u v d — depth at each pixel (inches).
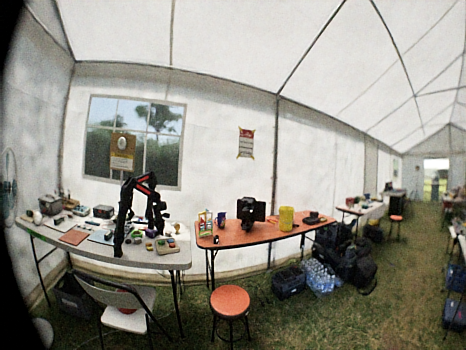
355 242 80.52
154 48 49.11
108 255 21.88
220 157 68.73
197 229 52.07
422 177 192.96
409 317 26.69
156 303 40.08
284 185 84.93
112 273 39.76
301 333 38.04
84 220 27.85
